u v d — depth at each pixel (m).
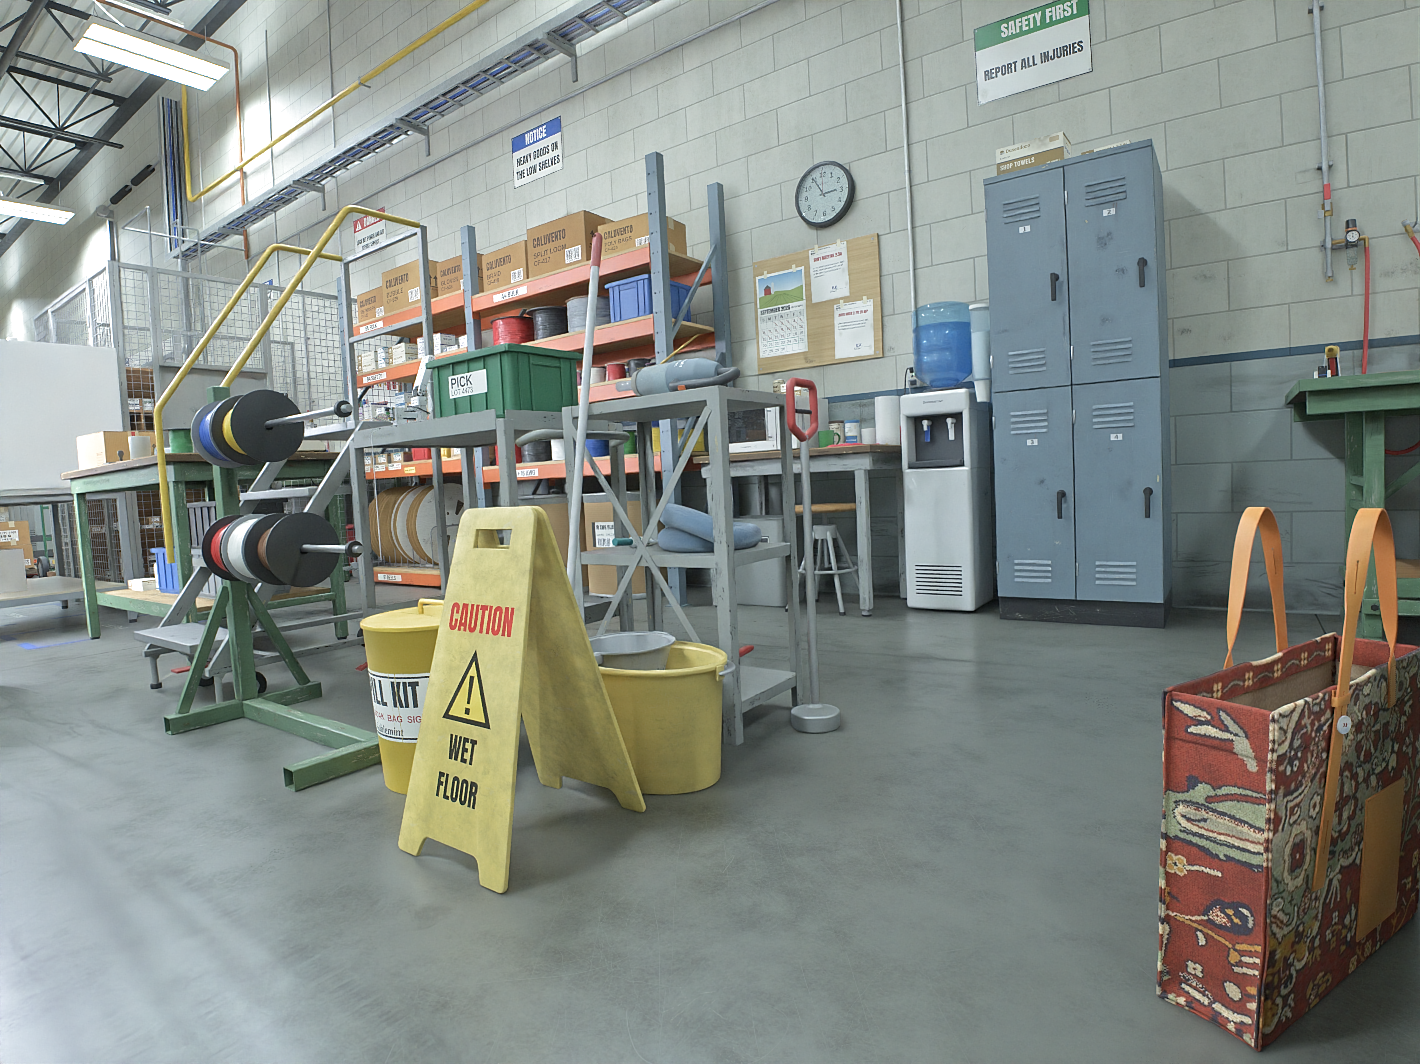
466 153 5.543
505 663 1.272
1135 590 2.802
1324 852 0.797
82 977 0.986
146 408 5.953
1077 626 2.913
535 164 5.127
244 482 3.925
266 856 1.341
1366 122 2.621
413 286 5.017
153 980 0.981
